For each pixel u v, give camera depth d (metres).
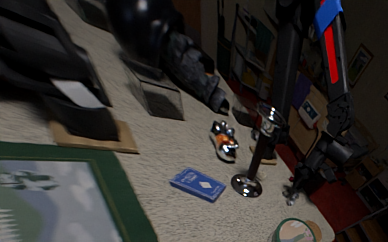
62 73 0.180
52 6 0.325
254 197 0.388
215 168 0.370
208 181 0.318
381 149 2.866
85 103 0.201
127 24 0.285
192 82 0.411
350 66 2.692
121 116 0.293
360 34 2.447
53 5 0.328
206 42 1.857
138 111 0.321
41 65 0.168
